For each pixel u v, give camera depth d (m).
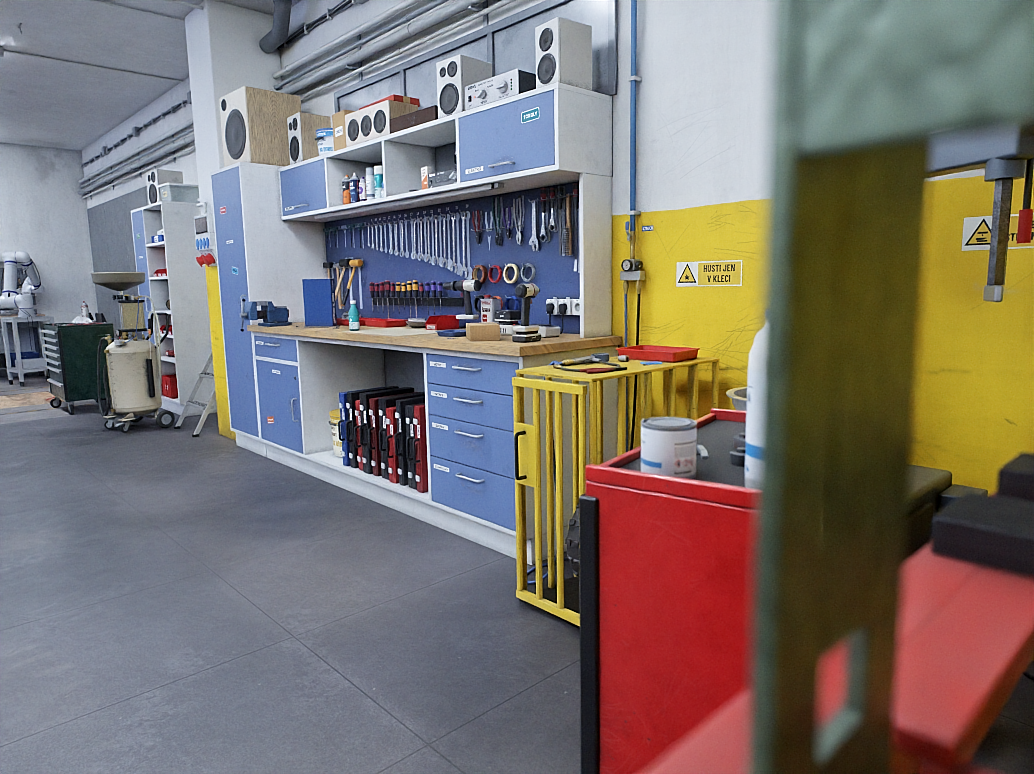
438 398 3.212
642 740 0.946
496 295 3.708
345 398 3.966
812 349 0.149
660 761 0.205
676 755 0.207
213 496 3.968
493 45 3.532
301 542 3.227
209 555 3.091
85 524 3.533
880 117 0.123
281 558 3.041
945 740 0.212
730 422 1.302
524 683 2.057
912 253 0.184
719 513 0.840
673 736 0.917
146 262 6.682
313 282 4.338
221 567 2.955
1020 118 0.109
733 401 1.917
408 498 3.563
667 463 0.921
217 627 2.432
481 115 3.163
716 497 0.840
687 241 2.852
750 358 0.849
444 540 3.218
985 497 0.379
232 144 4.789
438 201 3.881
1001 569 0.332
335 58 4.575
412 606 2.563
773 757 0.155
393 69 4.167
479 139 3.191
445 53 3.825
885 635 0.198
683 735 0.908
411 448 3.521
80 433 5.800
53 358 6.830
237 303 4.844
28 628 2.451
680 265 2.887
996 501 0.372
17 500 3.963
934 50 0.116
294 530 3.388
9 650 2.303
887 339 0.178
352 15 4.480
